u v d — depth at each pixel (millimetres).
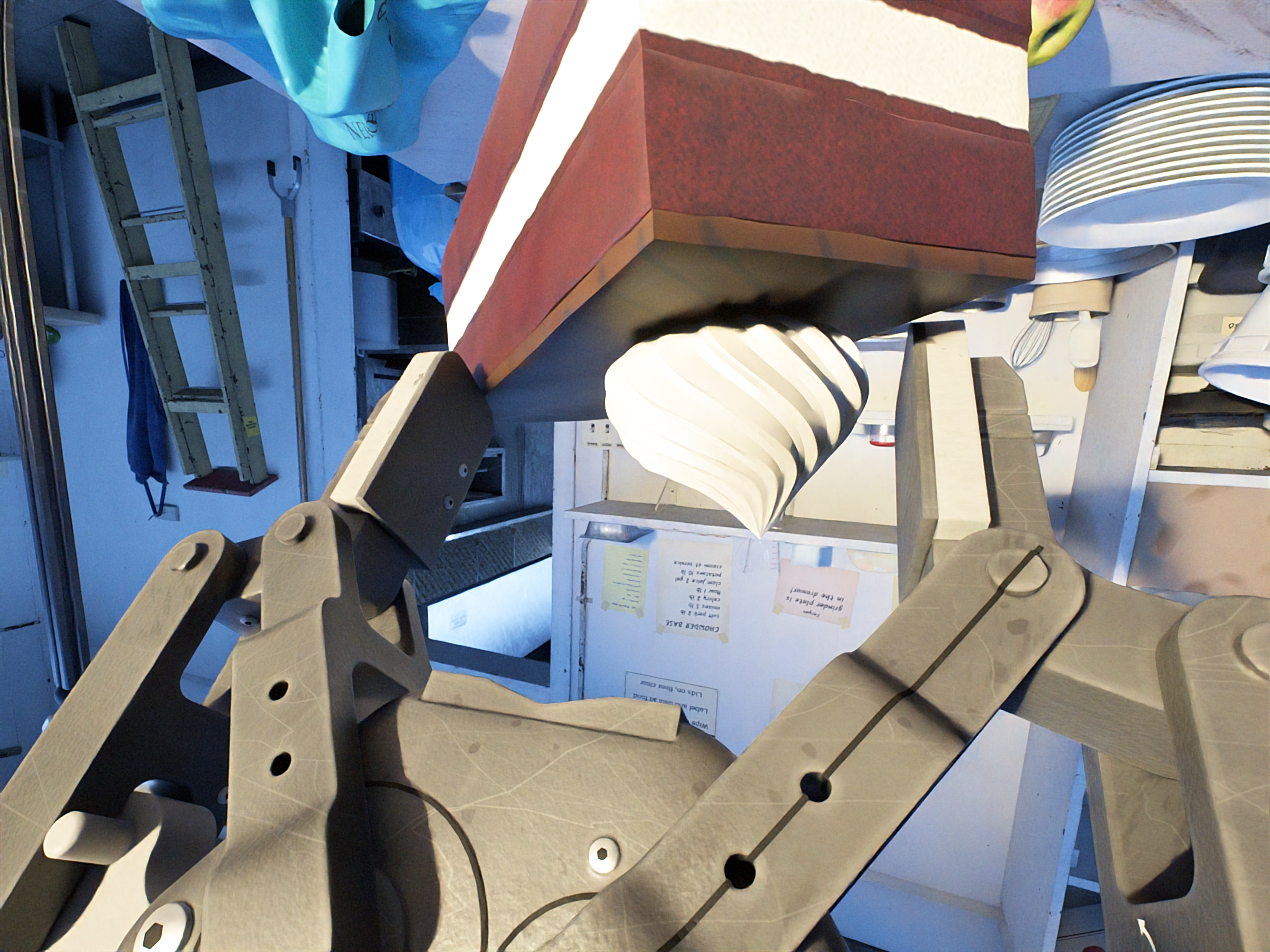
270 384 2199
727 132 53
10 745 2849
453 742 65
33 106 2444
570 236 67
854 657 56
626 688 1828
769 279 63
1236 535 1012
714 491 82
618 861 54
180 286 2298
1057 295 1176
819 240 58
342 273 2139
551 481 5533
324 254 2062
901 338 1235
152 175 2260
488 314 109
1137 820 62
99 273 2467
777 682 1647
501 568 4225
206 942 51
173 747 84
